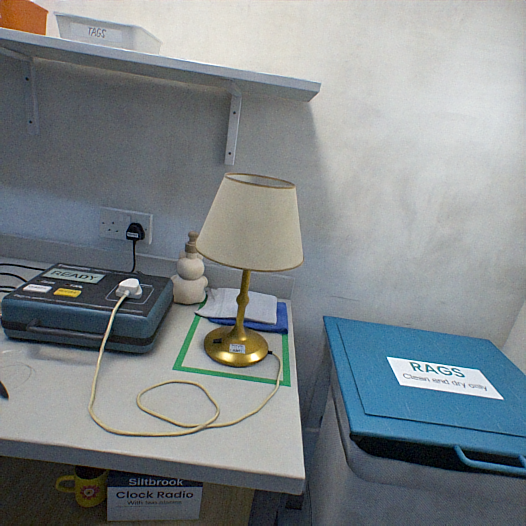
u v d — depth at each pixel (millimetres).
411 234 1000
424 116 894
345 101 888
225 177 638
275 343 829
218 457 521
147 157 949
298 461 535
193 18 836
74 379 624
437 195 960
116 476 812
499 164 928
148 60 652
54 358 666
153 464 510
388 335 989
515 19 819
